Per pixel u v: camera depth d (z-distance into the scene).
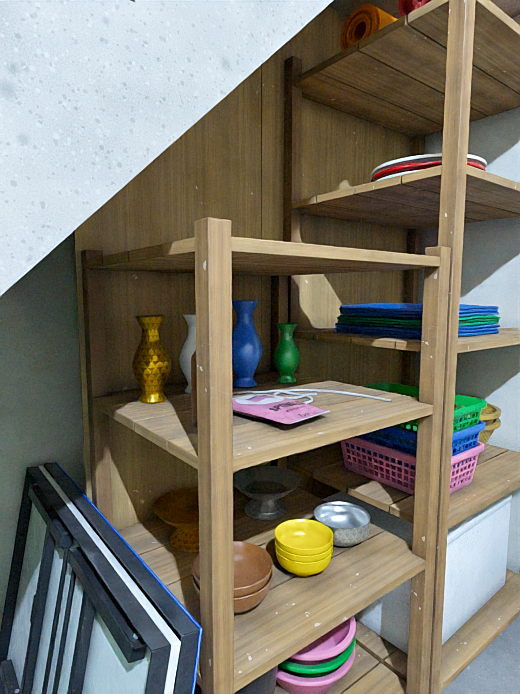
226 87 0.523
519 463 1.354
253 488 1.189
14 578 1.210
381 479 1.207
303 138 1.333
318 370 1.463
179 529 1.047
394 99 1.327
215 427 0.594
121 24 0.444
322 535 0.953
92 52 0.430
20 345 1.208
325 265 0.853
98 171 0.444
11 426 1.213
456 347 0.952
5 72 0.389
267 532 1.073
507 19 0.959
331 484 1.233
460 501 1.103
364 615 1.244
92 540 0.853
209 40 0.504
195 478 1.212
